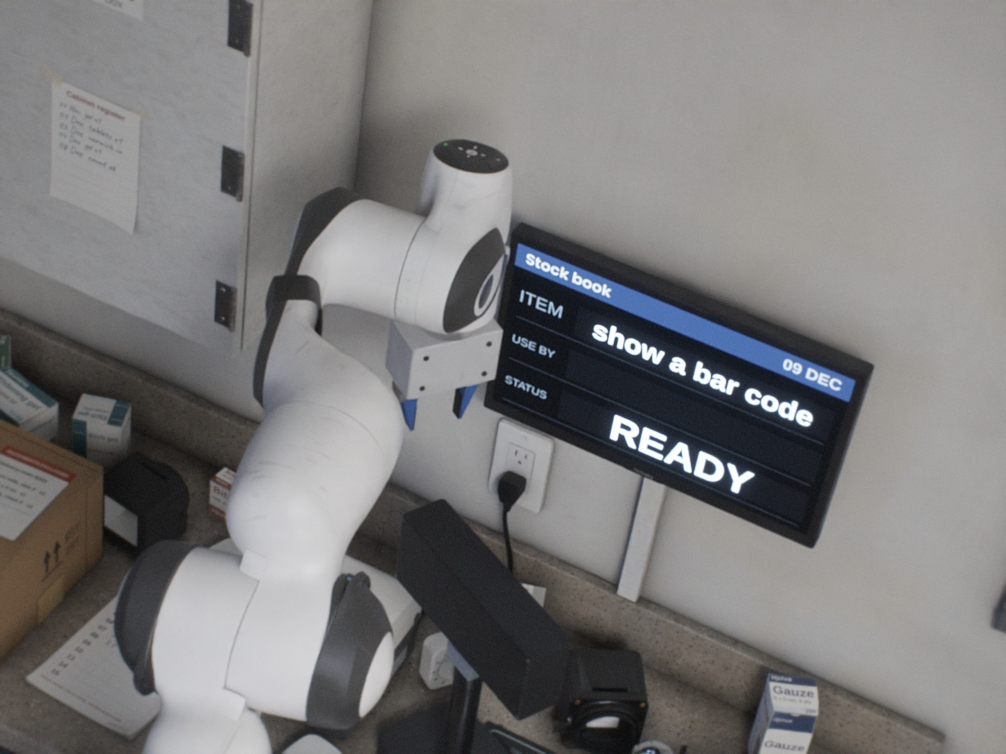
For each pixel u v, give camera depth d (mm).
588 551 2518
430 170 1878
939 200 2032
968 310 2086
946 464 2203
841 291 2142
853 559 2334
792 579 2392
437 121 2260
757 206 2132
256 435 1643
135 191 2166
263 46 2011
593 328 2223
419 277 1824
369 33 2236
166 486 2552
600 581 2525
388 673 1617
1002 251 2032
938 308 2101
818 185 2085
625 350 2219
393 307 1844
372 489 1641
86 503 2471
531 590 2507
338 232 1835
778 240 2143
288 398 1660
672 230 2197
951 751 2427
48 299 2714
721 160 2121
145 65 2064
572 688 2398
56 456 2477
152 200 2163
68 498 2428
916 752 2425
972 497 2212
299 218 1861
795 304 2177
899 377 2169
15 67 2147
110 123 2129
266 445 1617
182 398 2675
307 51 2107
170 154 2115
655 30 2072
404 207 2349
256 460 1609
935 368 2142
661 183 2170
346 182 2336
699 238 2187
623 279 2169
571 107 2169
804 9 1985
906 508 2260
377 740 2416
